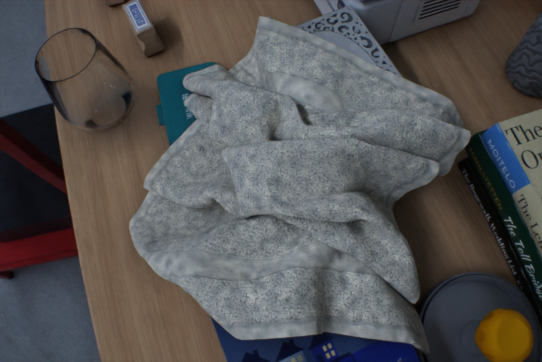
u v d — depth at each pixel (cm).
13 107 155.6
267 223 33.3
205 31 50.8
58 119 46.8
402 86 35.0
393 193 36.2
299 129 31.6
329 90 34.4
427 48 48.6
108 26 51.8
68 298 127.3
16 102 156.5
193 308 38.4
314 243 31.9
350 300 31.4
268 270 31.6
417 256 39.5
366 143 30.3
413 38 49.3
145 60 49.5
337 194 31.5
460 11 48.0
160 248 35.3
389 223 31.0
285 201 31.2
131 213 42.2
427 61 47.9
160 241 37.2
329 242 31.5
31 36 169.5
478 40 49.0
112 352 37.2
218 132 36.1
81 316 125.1
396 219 40.9
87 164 44.5
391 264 31.7
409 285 32.3
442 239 40.0
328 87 34.5
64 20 52.8
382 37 46.8
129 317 38.3
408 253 31.4
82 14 53.0
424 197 41.7
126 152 44.8
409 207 41.3
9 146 59.3
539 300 34.2
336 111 32.9
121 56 49.9
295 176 31.7
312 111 34.1
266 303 29.2
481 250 39.4
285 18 51.1
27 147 63.1
